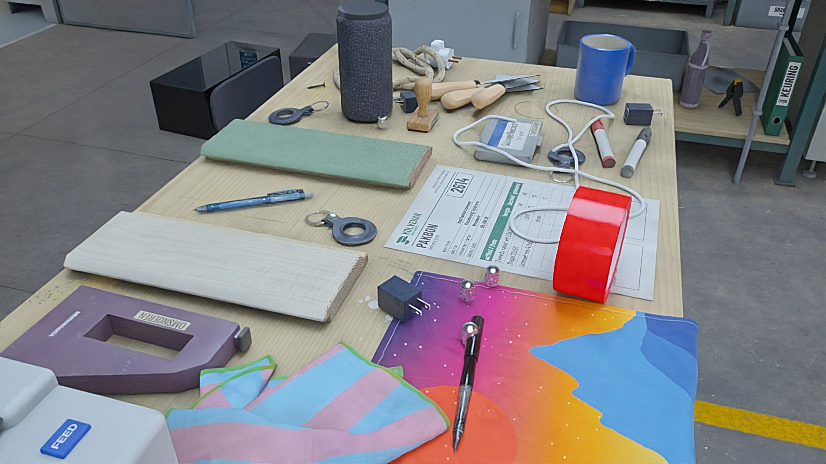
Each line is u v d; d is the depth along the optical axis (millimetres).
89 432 400
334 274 700
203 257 723
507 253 772
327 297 669
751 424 1710
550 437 556
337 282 689
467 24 2735
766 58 3949
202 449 518
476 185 899
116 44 4065
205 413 541
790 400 1778
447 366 622
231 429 526
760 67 3825
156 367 584
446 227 815
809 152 2694
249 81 3135
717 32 4346
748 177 2770
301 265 713
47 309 686
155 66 3766
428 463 534
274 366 611
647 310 692
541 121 1029
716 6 4841
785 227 2463
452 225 819
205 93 2888
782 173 2698
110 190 2644
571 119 1077
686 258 2300
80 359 591
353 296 707
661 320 676
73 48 4001
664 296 711
